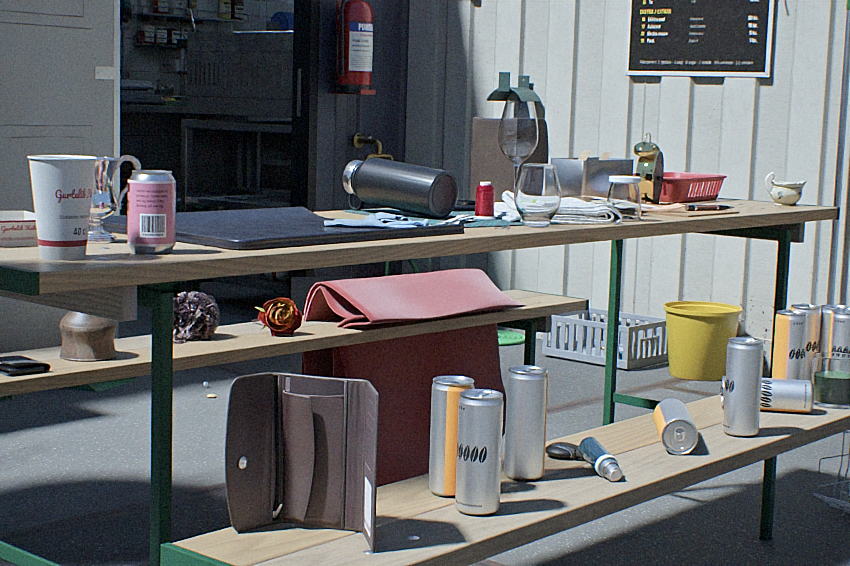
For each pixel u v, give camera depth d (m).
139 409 4.504
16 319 4.967
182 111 8.409
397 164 2.742
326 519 1.760
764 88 5.300
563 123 5.898
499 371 3.720
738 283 5.415
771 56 5.271
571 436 2.292
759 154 5.335
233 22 9.516
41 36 4.931
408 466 3.373
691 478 2.119
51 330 5.093
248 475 1.740
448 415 1.900
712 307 5.438
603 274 5.824
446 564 1.696
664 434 2.192
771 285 5.343
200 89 6.593
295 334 3.176
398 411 3.427
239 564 1.624
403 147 6.480
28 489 3.579
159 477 1.976
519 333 6.131
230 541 1.706
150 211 1.991
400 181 2.706
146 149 9.107
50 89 4.984
